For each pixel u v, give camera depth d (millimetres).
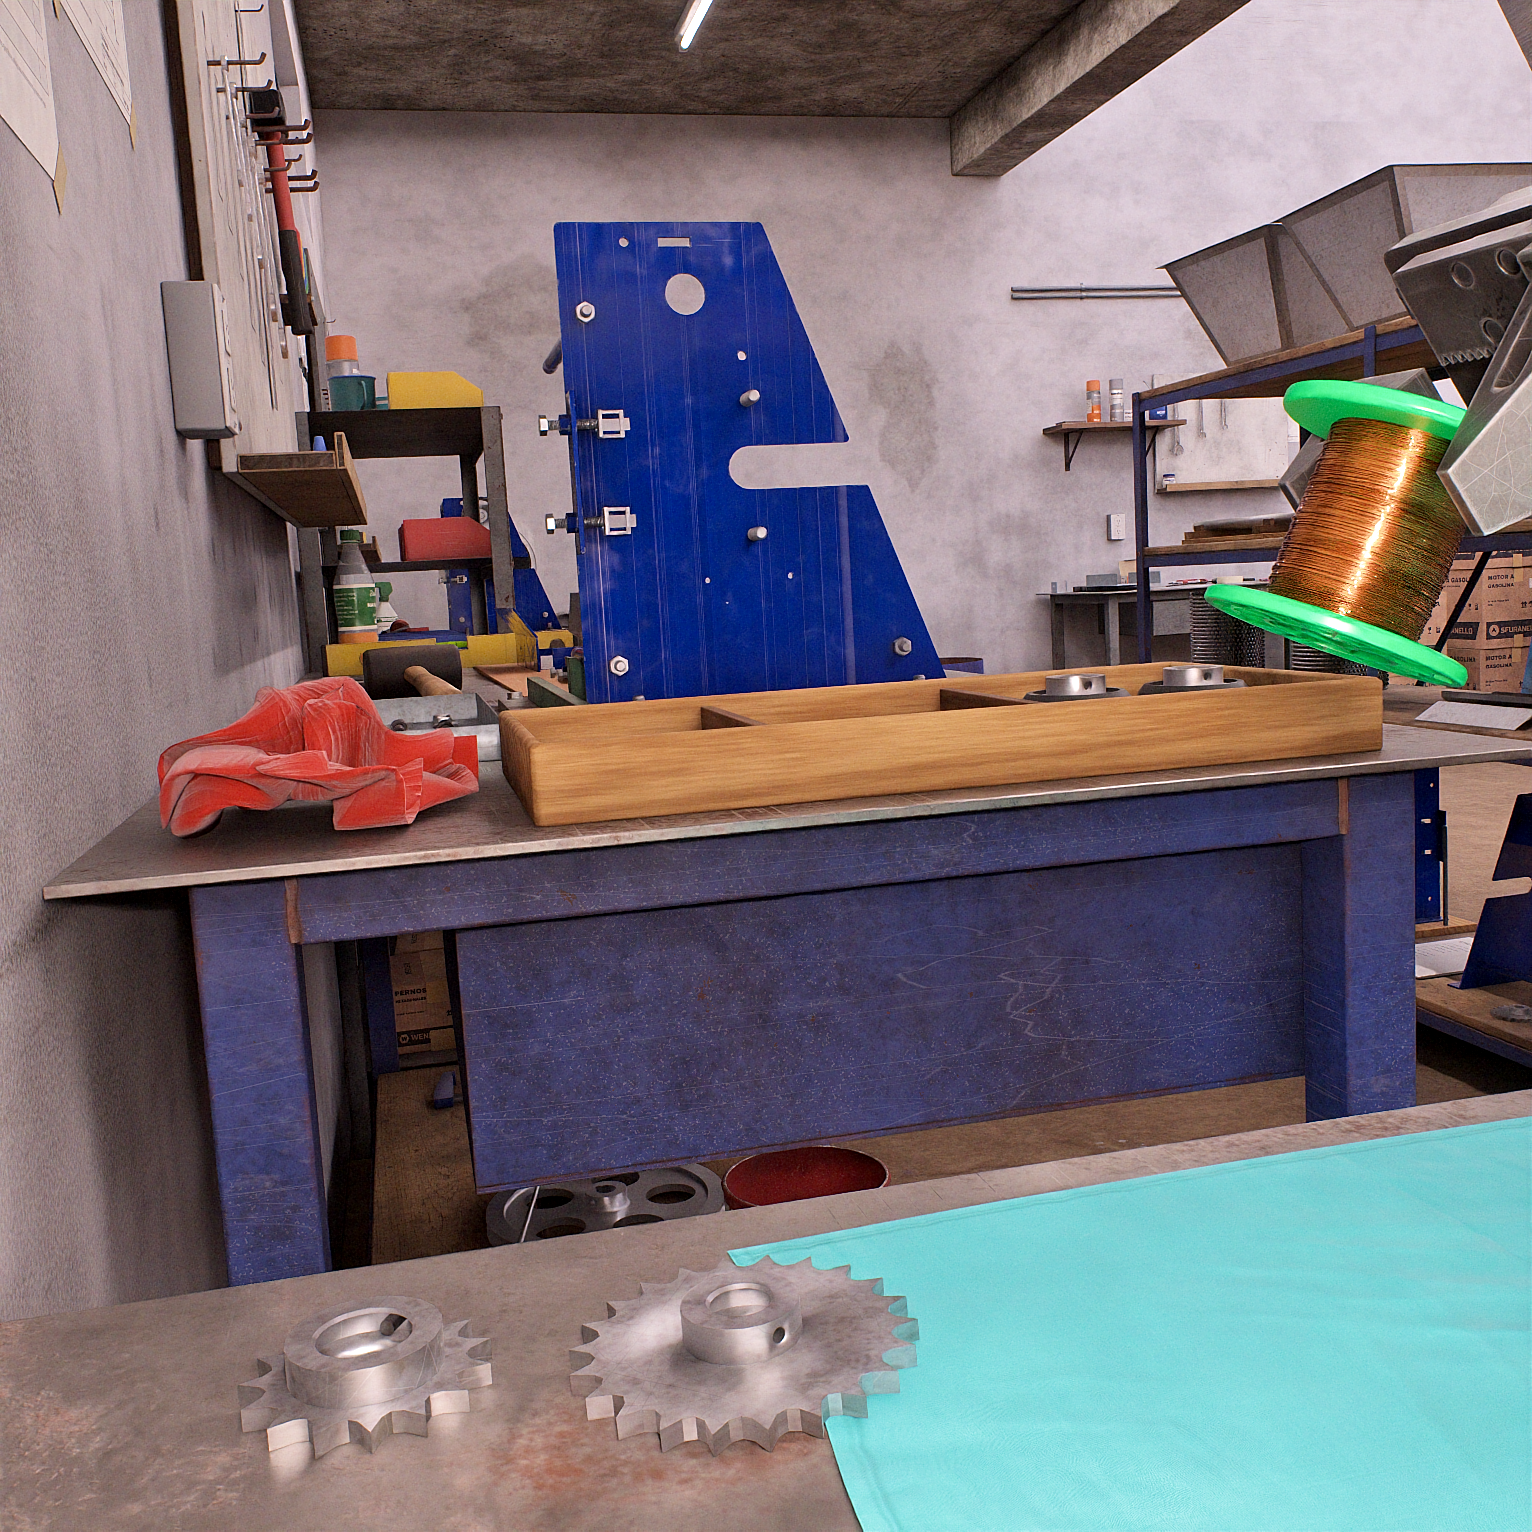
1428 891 3386
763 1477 360
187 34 1390
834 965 838
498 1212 1887
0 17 743
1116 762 788
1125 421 6921
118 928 845
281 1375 408
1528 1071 2842
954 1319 427
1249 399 7260
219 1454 383
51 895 641
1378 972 855
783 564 1150
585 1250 489
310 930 719
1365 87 7269
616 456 1112
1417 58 7316
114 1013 815
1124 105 6997
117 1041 817
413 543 2708
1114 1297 436
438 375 2716
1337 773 779
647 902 755
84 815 782
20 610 685
